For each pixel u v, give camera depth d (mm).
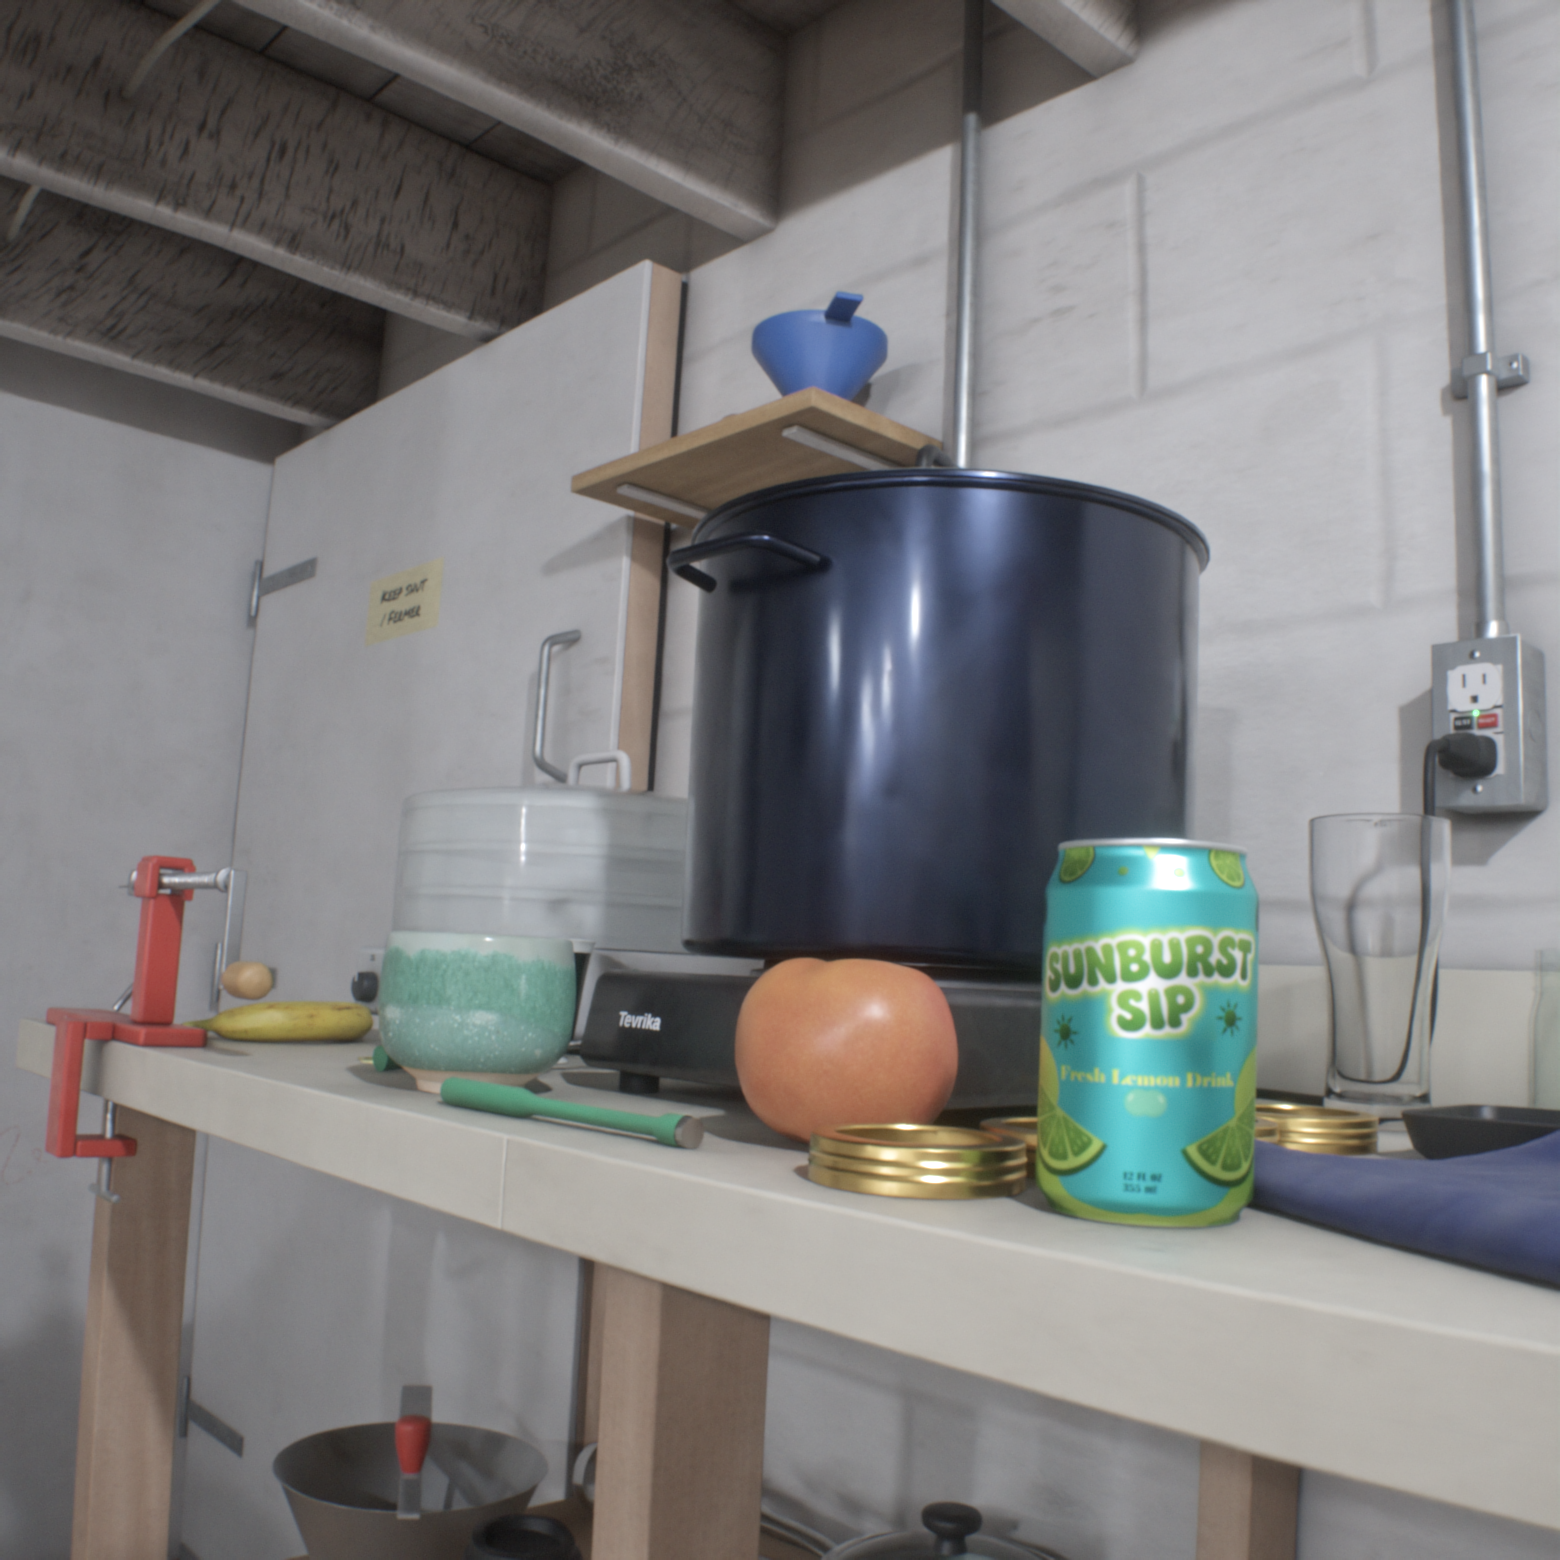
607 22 1397
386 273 1722
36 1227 2035
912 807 695
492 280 1825
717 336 1589
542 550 1671
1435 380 980
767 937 718
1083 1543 1056
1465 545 950
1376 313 1018
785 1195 455
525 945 715
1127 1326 359
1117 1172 423
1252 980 441
